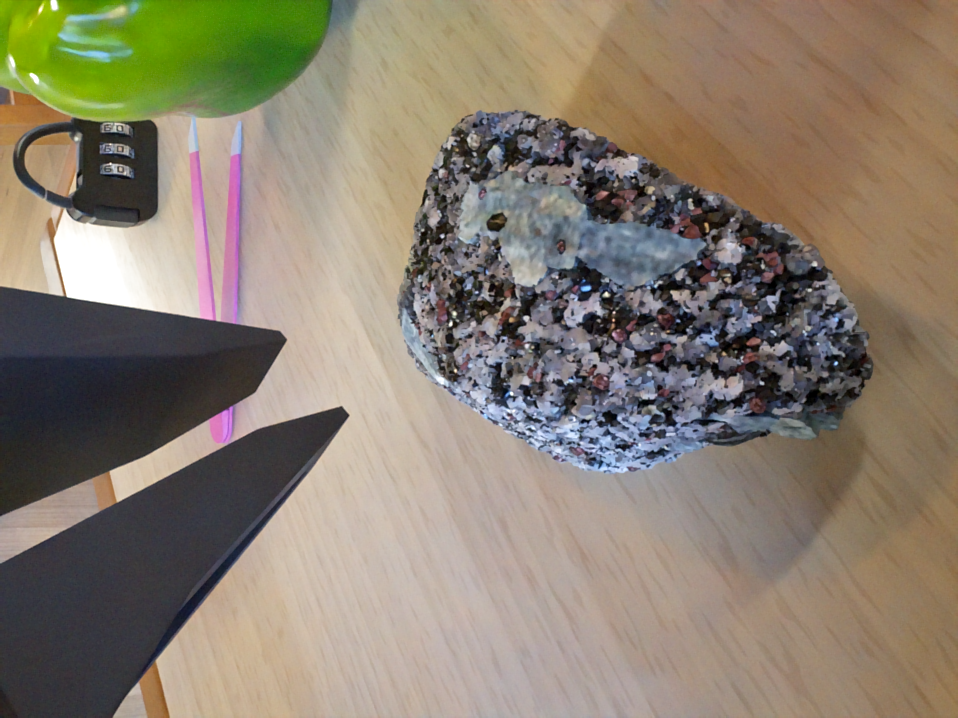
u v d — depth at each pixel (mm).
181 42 225
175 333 116
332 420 120
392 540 235
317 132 279
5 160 3849
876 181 143
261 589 287
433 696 218
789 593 150
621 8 187
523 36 209
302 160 285
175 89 234
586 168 159
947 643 130
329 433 118
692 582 164
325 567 259
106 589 84
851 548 142
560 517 191
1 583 79
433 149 233
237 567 300
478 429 213
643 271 148
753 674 154
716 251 141
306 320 277
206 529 96
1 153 3914
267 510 107
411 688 225
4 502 117
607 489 181
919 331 136
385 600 236
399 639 230
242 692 292
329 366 265
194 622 323
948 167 134
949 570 130
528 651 195
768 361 137
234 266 314
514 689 197
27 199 3529
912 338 137
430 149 234
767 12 160
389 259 245
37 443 112
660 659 169
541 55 204
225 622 304
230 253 317
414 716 224
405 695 227
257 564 290
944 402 133
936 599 131
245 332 124
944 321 133
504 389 163
